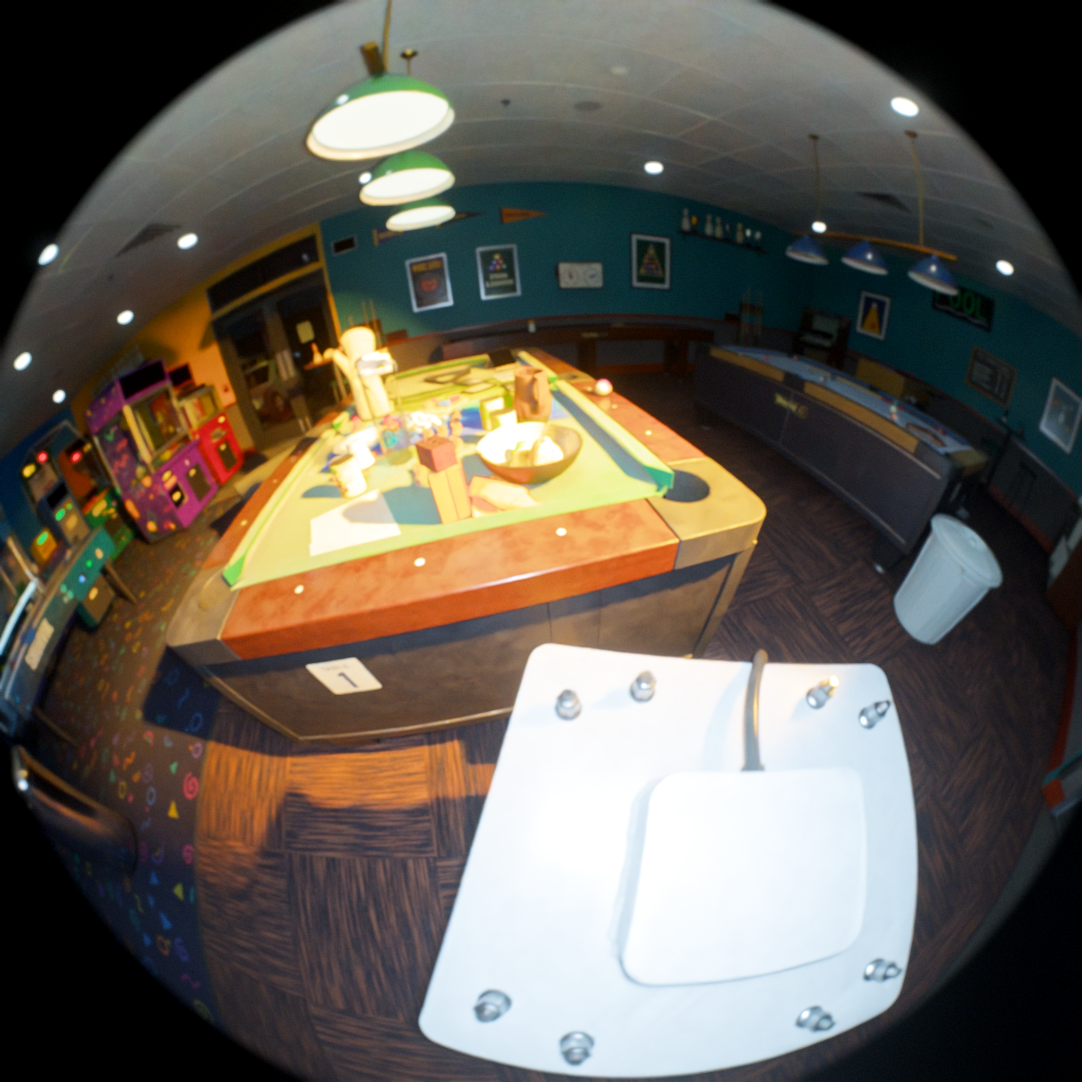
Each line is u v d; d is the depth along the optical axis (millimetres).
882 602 1263
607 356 4505
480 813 846
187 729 900
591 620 656
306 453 1051
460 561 536
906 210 888
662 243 3447
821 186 1403
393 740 1027
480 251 3166
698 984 96
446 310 3579
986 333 1297
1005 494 1781
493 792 246
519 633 625
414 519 714
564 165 2205
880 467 1252
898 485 1160
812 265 3724
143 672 1076
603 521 591
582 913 163
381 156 1365
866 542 1612
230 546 633
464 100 866
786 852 138
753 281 3948
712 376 2473
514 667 702
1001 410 1531
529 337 3444
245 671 514
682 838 165
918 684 888
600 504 633
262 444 3922
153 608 1517
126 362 1871
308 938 407
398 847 739
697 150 1543
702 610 757
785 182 1653
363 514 749
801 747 239
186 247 1048
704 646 894
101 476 2444
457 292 3461
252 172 732
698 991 91
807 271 3813
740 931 103
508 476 718
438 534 596
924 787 564
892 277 2410
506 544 561
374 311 3305
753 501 612
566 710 283
